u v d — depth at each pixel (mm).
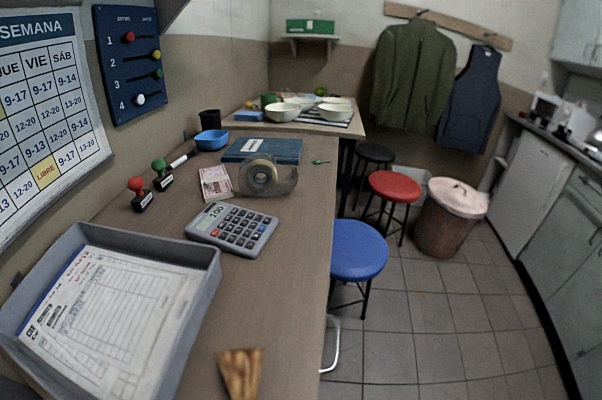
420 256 1369
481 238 1521
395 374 826
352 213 1681
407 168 1849
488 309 1048
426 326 1000
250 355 217
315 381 222
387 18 1179
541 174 1064
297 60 1456
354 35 1293
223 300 296
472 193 1214
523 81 1191
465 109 1378
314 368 234
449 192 1194
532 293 1084
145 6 372
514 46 1053
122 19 327
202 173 542
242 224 394
